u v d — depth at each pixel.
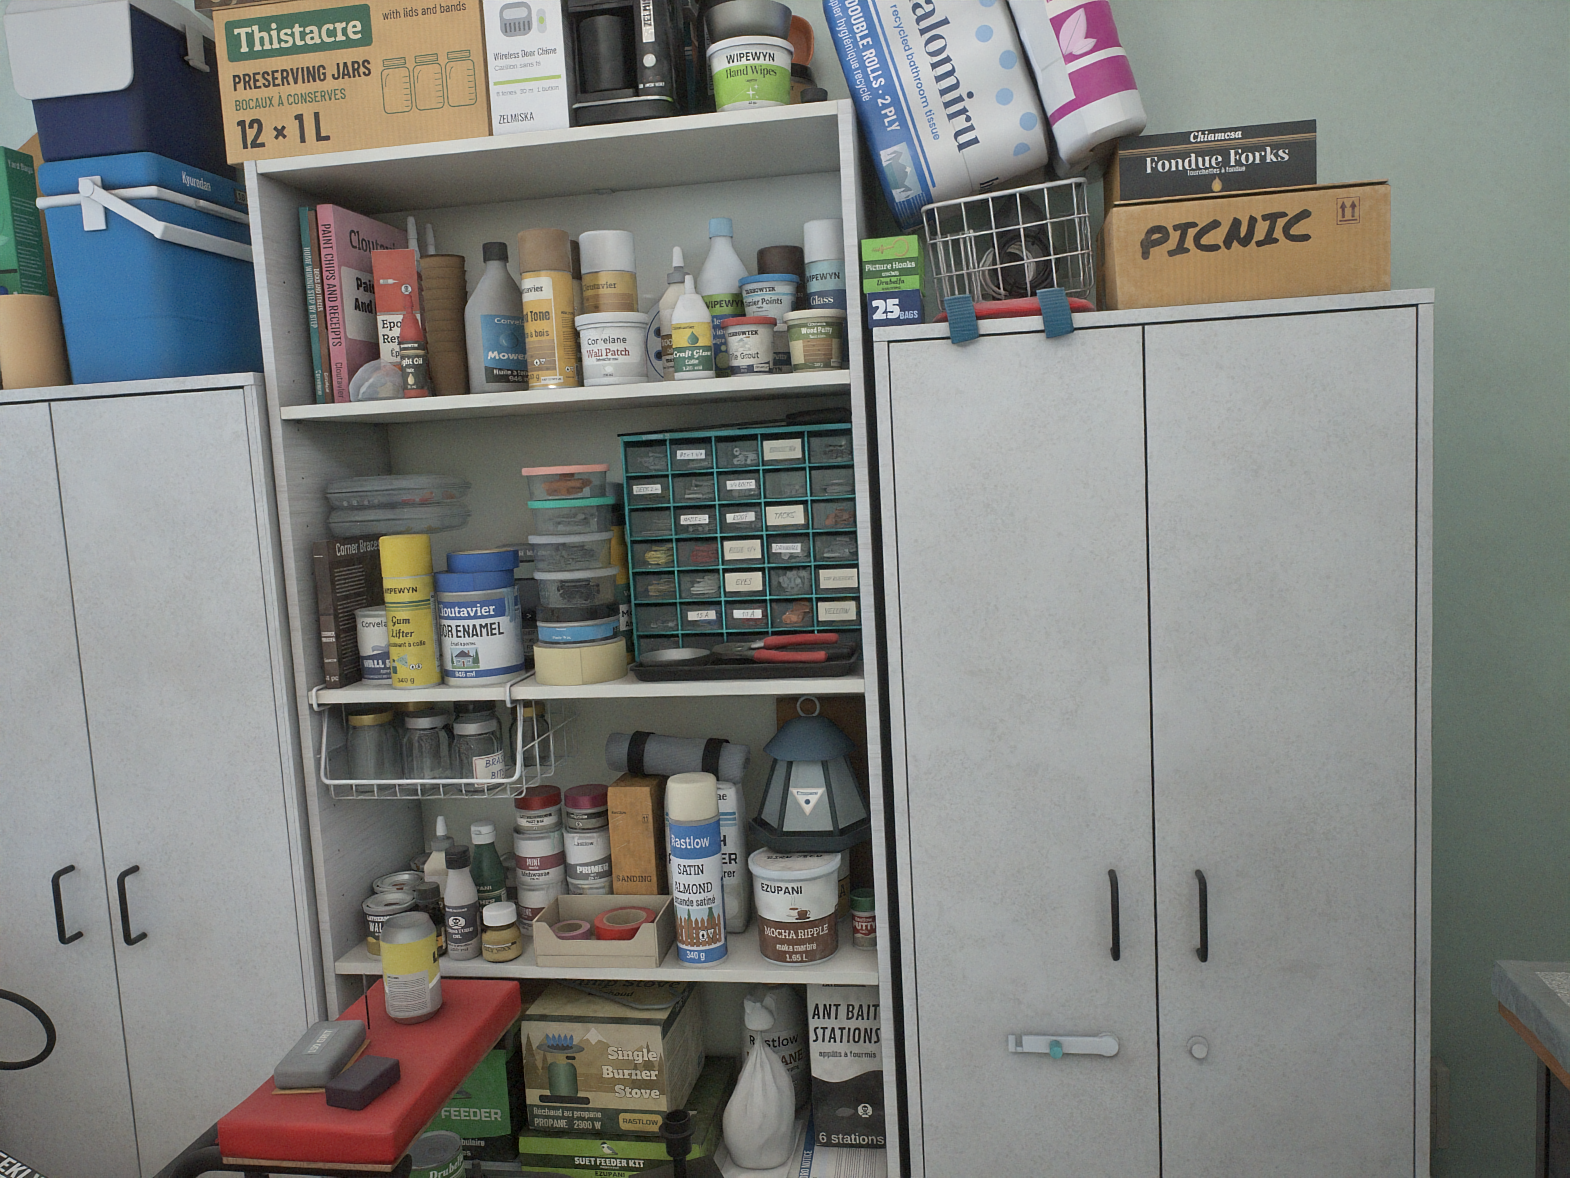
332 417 1.593
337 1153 1.252
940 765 1.467
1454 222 1.586
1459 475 1.621
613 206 1.757
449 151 1.497
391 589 1.577
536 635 1.774
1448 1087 1.678
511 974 1.613
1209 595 1.393
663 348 1.559
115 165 1.585
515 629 1.615
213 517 1.588
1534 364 1.590
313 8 1.510
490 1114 1.653
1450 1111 1.719
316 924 1.653
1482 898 1.679
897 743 1.473
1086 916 1.459
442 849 1.701
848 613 1.616
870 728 1.492
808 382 1.457
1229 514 1.379
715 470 1.623
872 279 1.428
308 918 1.635
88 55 1.571
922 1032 1.510
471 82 1.488
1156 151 1.389
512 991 1.563
